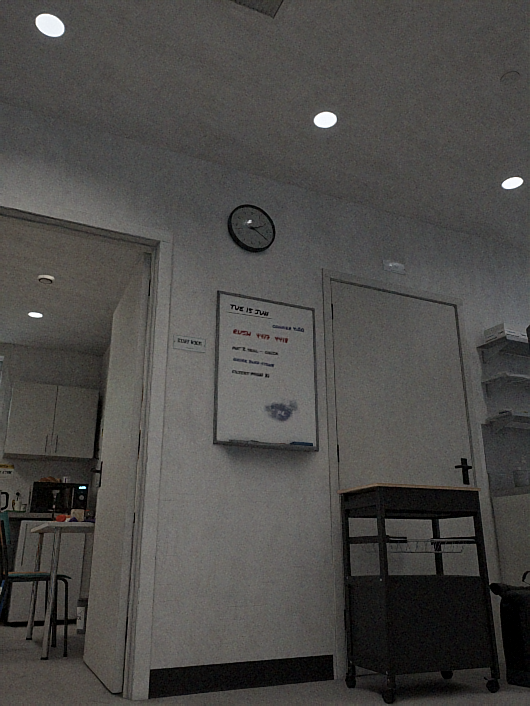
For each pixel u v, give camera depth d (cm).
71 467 610.5
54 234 410.8
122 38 256.2
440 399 358.0
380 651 244.8
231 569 273.4
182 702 236.6
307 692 253.0
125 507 274.2
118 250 432.4
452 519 335.7
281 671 269.2
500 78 278.5
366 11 244.0
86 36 255.3
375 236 374.0
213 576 269.0
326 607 287.9
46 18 246.5
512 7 242.8
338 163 337.5
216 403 292.4
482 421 367.1
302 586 285.8
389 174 347.5
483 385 376.4
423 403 351.4
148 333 294.9
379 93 286.9
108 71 273.5
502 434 370.5
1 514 368.5
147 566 257.0
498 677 252.7
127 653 249.3
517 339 365.3
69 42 258.2
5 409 599.8
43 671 303.3
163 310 295.3
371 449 326.1
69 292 500.7
